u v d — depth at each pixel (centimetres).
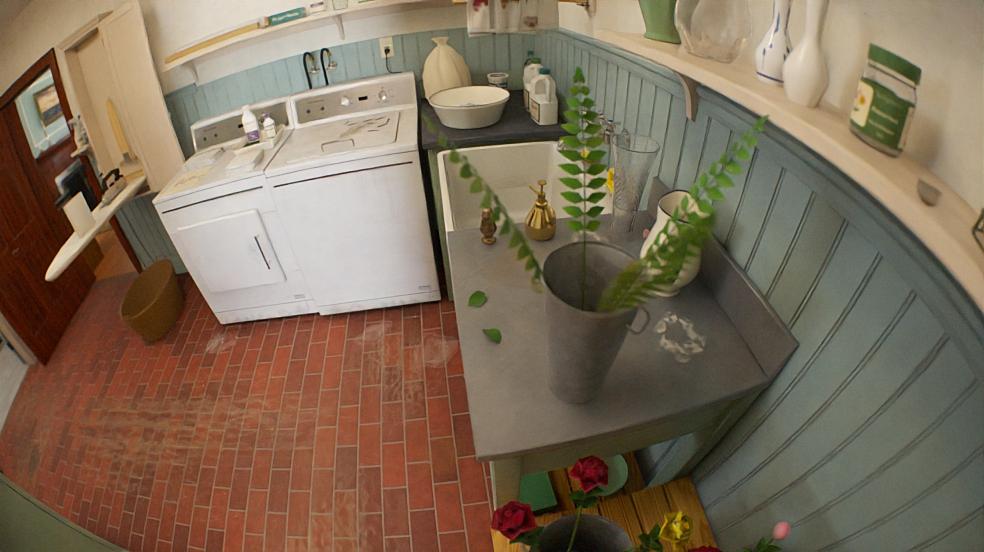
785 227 57.3
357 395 171.7
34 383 160.0
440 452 150.2
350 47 179.8
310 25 165.4
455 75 175.2
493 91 173.6
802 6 38.0
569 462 72.1
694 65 45.2
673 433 73.2
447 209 119.2
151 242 229.0
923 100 22.8
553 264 56.2
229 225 160.2
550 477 123.7
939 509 19.4
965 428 18.8
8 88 103.4
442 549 119.8
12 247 144.4
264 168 151.5
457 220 170.9
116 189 169.5
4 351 180.2
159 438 146.9
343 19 167.3
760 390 65.5
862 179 23.2
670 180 95.7
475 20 113.1
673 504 89.8
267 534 119.6
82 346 192.1
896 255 32.7
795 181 52.7
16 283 148.8
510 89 207.9
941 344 25.3
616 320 47.2
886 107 22.5
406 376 179.3
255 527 121.1
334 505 131.9
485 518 128.6
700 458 87.6
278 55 173.3
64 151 303.9
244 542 115.4
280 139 177.9
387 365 184.5
